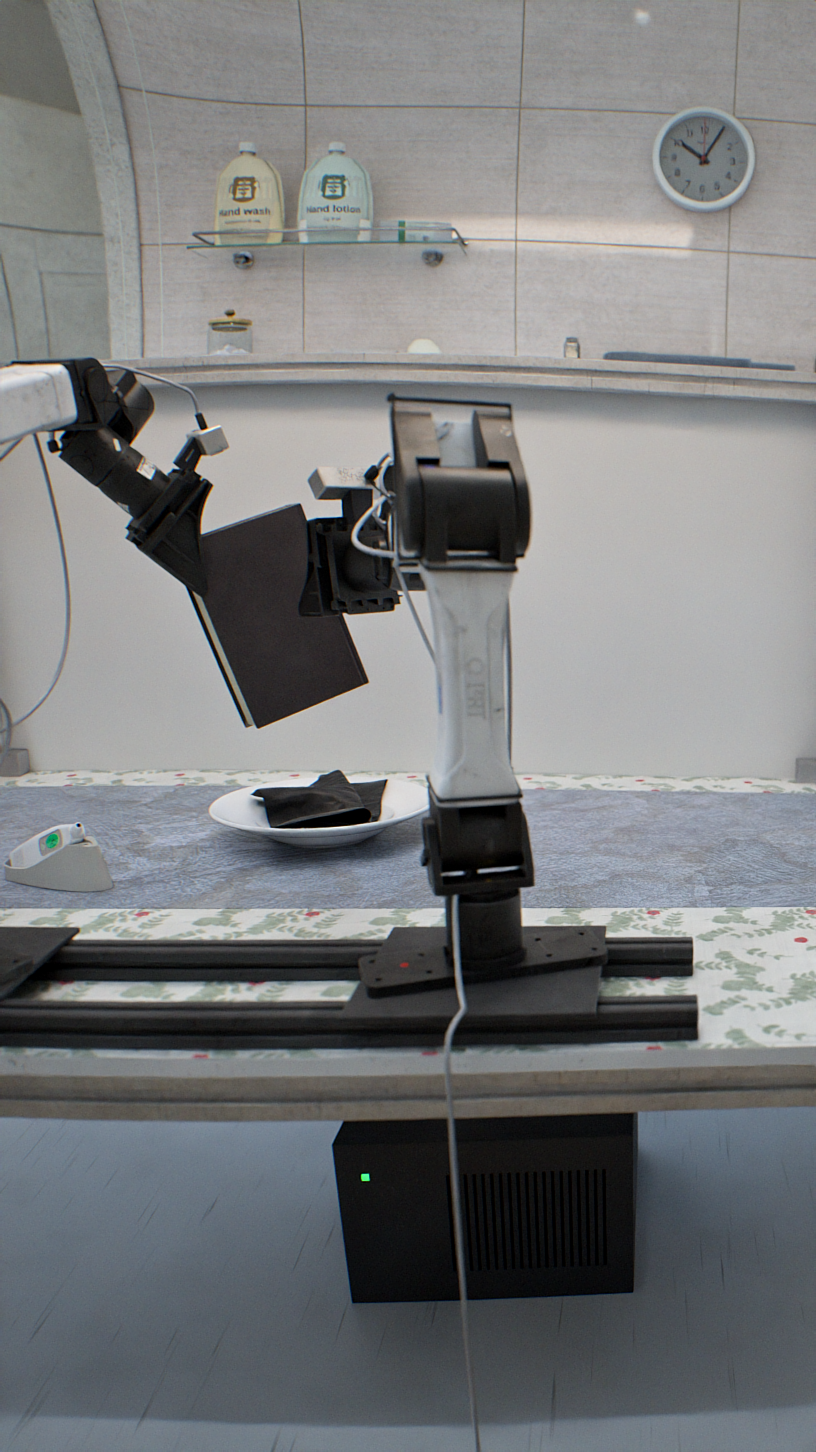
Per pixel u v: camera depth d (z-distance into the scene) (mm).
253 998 960
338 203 1855
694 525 1712
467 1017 869
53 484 1556
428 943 1003
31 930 980
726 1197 1580
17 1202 1444
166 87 1830
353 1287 1323
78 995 942
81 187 3316
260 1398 1168
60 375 954
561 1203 1324
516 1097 914
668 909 1222
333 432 1599
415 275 2007
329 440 1602
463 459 875
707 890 1287
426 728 1753
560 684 1760
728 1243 1482
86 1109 864
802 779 1825
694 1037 919
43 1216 1423
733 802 1683
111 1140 1620
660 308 2094
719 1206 1559
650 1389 1230
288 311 1988
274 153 1890
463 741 881
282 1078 879
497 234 2007
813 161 2048
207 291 1949
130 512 1102
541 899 1231
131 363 1487
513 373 1581
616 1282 1371
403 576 1028
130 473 1075
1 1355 1171
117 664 1655
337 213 1859
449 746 880
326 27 1837
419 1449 1125
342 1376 1214
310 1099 895
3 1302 1253
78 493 1566
